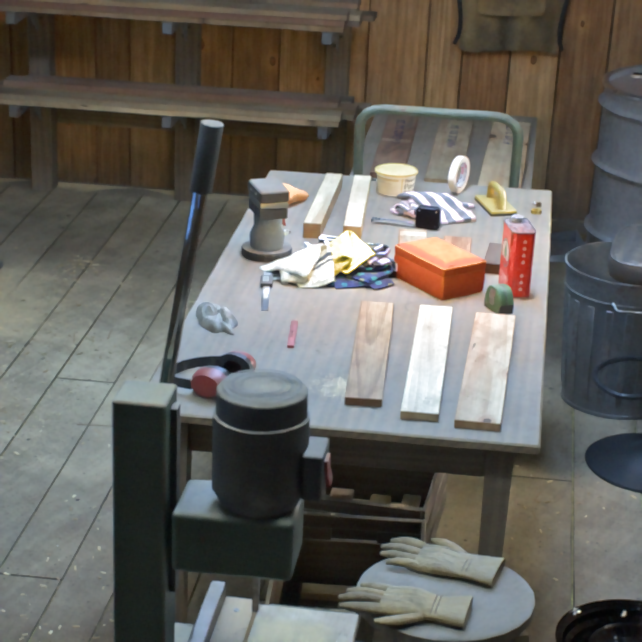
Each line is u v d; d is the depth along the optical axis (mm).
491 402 3486
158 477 2513
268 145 7192
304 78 7049
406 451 3465
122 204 7121
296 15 6441
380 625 3129
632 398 4824
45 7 6554
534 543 4591
